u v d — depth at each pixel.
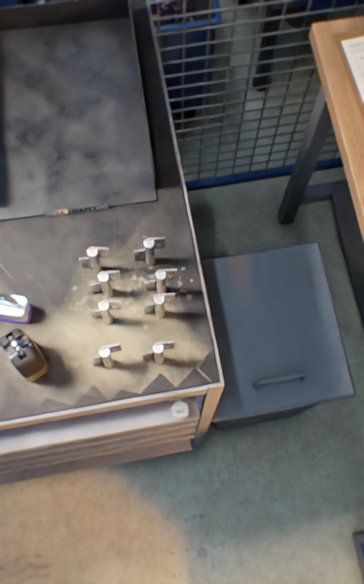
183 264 1.153
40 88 1.235
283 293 1.664
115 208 1.179
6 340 1.014
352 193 1.378
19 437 1.126
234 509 2.025
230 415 1.582
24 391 1.090
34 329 1.118
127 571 1.973
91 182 1.187
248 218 2.278
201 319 1.128
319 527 2.015
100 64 1.251
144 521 2.011
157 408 1.143
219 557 1.988
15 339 1.010
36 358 1.016
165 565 1.979
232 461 2.062
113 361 1.091
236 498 2.033
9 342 1.018
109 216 1.174
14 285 1.138
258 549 1.996
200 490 2.038
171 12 2.178
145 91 1.242
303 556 1.993
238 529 2.010
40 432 1.129
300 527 2.014
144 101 1.167
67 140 1.208
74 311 1.128
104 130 1.215
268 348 1.626
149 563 1.980
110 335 1.117
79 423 1.134
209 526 2.010
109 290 1.106
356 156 1.370
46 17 1.248
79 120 1.219
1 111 1.221
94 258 1.077
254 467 2.059
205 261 1.683
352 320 2.189
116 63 1.252
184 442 1.674
